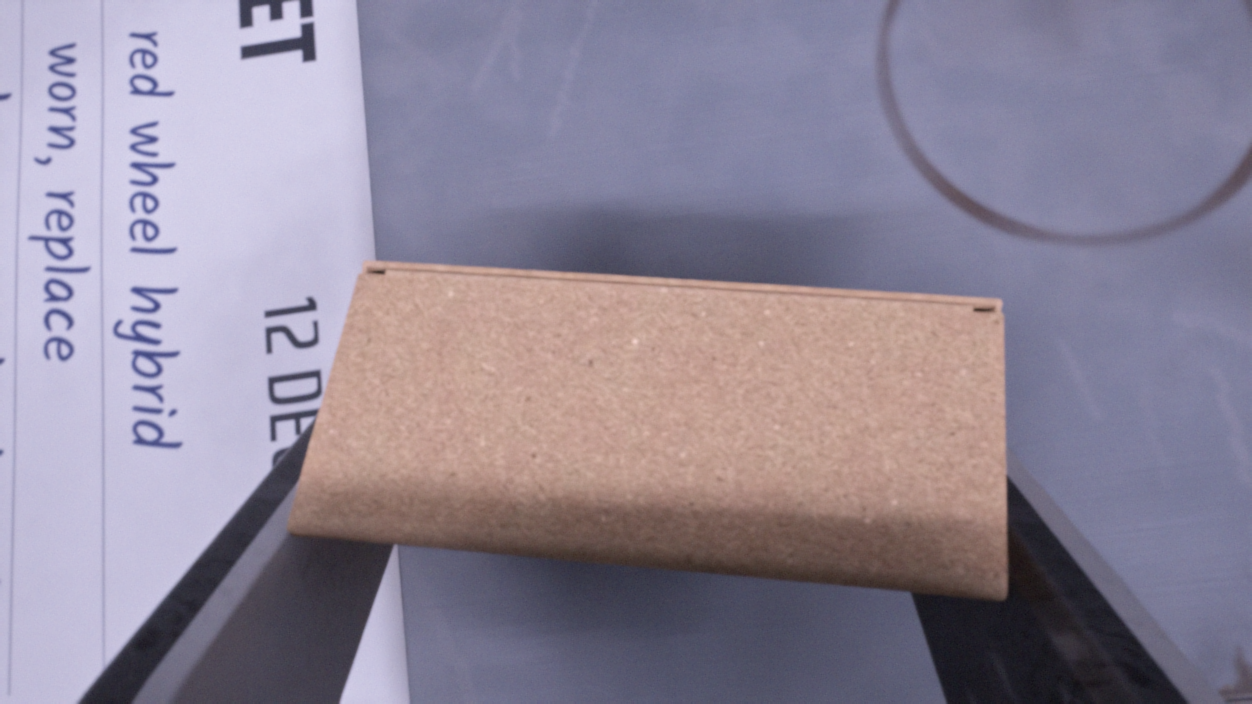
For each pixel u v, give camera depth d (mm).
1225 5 148
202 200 153
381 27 159
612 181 149
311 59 159
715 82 152
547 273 73
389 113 155
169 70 160
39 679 138
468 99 155
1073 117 146
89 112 159
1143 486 132
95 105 160
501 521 69
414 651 135
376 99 156
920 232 143
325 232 151
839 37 152
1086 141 144
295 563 72
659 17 156
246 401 145
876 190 145
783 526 67
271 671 67
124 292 151
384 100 156
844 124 148
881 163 146
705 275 144
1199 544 129
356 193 152
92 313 150
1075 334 138
